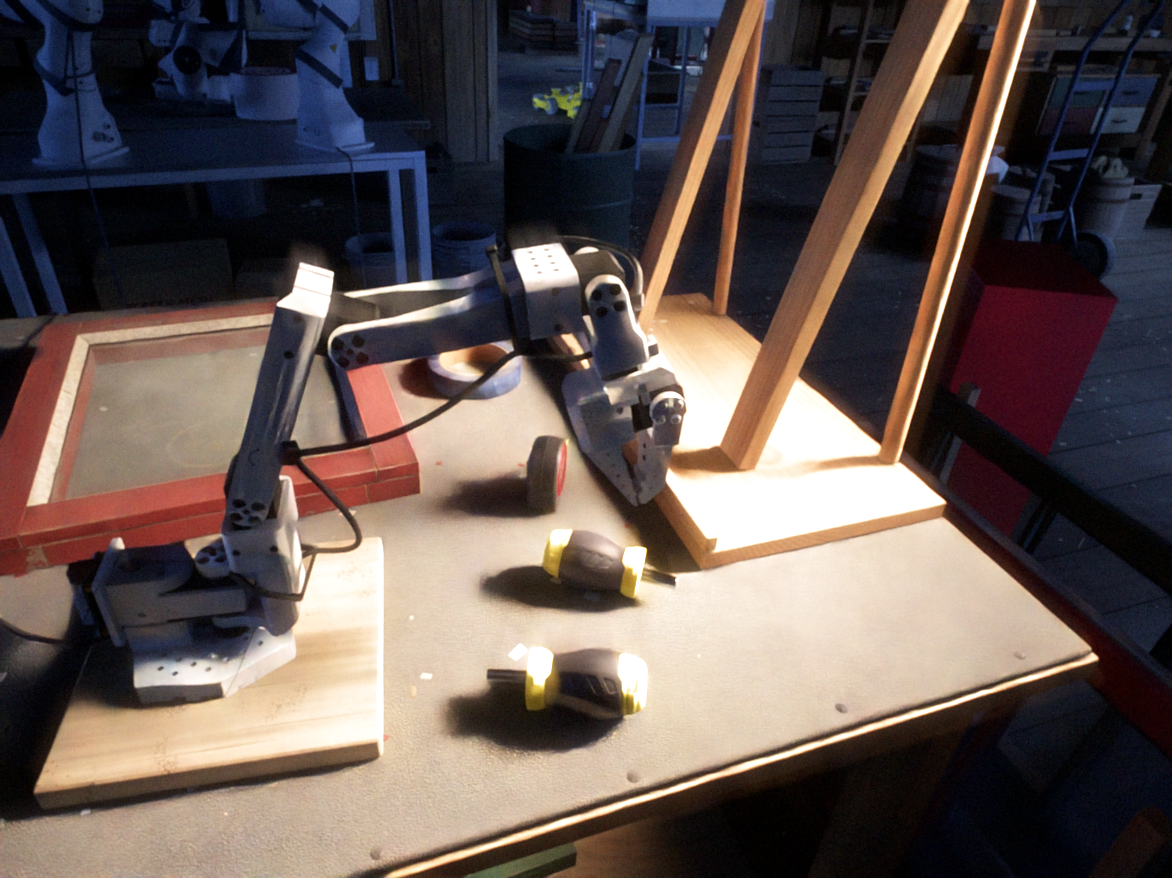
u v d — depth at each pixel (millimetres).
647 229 4049
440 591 582
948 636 568
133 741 445
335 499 429
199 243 2853
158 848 413
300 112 2072
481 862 433
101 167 1812
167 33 2444
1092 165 3634
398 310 429
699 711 502
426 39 4578
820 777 1334
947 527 676
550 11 11121
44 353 791
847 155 601
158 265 2658
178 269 2637
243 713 464
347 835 423
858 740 507
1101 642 883
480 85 4812
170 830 421
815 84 5155
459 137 4933
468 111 4869
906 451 1533
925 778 675
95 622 458
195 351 875
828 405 810
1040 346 1473
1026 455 1290
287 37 3978
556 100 6410
